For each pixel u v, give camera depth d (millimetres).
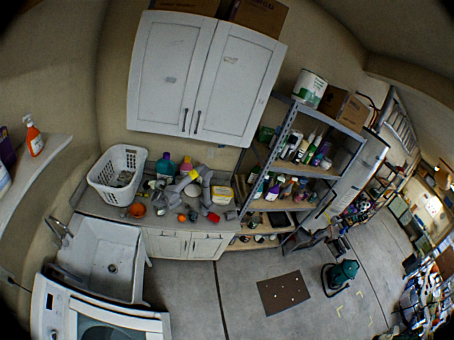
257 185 1051
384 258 2015
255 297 1316
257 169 1358
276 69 728
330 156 1679
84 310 251
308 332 919
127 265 830
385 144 960
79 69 520
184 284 1263
